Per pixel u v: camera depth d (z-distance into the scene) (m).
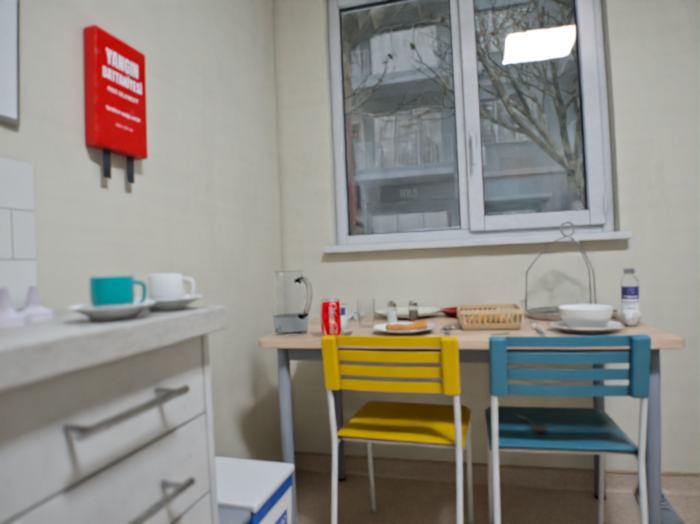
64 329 0.533
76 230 1.020
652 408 1.178
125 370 0.609
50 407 0.495
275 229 2.082
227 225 1.672
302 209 2.119
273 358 2.007
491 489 1.584
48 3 0.954
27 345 0.431
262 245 1.946
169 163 1.356
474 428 1.934
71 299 1.000
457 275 1.942
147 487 0.637
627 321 1.351
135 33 1.223
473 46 1.948
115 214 1.138
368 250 1.991
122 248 1.158
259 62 1.976
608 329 1.233
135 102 1.163
